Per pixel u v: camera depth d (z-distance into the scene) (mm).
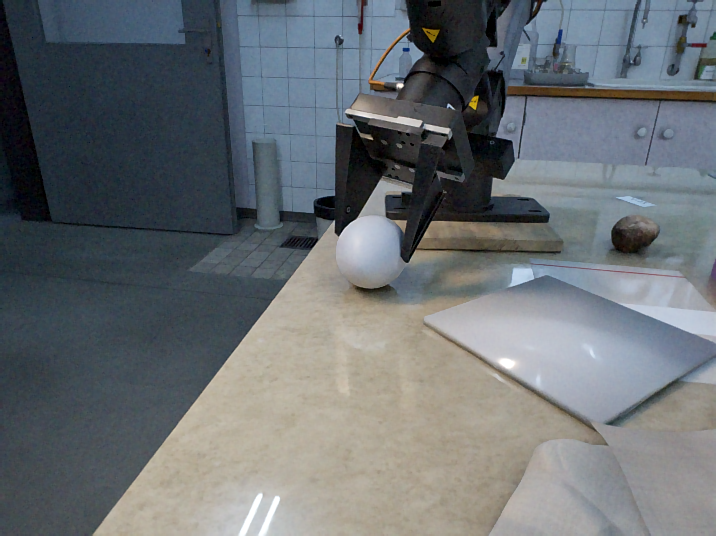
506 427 304
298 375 348
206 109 2715
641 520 233
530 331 392
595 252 562
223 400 323
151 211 2995
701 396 333
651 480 249
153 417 1538
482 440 293
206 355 1844
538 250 559
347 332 400
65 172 2986
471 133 509
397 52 2744
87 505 1245
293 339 390
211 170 2840
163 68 2669
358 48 2774
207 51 2586
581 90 2069
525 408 320
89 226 3085
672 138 2092
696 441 279
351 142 448
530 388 336
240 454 281
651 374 343
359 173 472
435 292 466
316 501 253
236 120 3061
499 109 587
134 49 2655
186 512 246
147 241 2871
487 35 490
